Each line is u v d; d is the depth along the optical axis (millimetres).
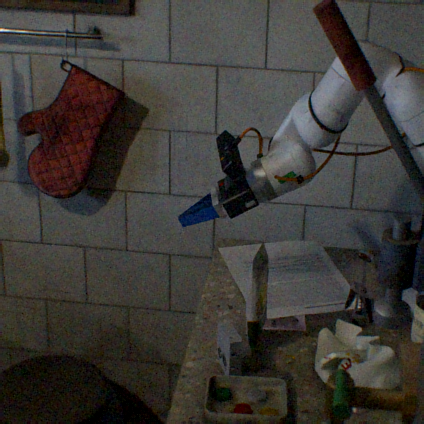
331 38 1137
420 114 1597
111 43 2032
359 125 2039
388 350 1590
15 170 2191
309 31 1966
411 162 1195
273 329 1772
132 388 2413
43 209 2226
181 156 2123
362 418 1556
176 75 2044
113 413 2200
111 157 2146
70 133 2055
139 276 2270
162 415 2438
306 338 1751
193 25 1993
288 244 2058
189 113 2077
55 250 2269
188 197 2164
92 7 1987
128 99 2081
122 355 2374
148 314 2312
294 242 2068
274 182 1740
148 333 2336
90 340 2367
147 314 2313
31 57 2069
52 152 2080
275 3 1951
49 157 2086
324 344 1698
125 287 2288
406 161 1194
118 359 2383
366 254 1732
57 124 2050
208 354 1701
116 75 2062
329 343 1703
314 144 1714
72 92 2015
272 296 1873
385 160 2065
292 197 2131
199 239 2207
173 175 2146
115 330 2345
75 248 2260
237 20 1976
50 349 2394
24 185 2206
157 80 2054
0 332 2392
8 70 2089
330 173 2095
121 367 2390
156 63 2038
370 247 2159
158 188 2164
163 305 2296
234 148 1748
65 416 2112
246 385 1614
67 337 2372
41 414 2116
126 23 2009
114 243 2240
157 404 2425
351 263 1994
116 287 2292
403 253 1231
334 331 1773
